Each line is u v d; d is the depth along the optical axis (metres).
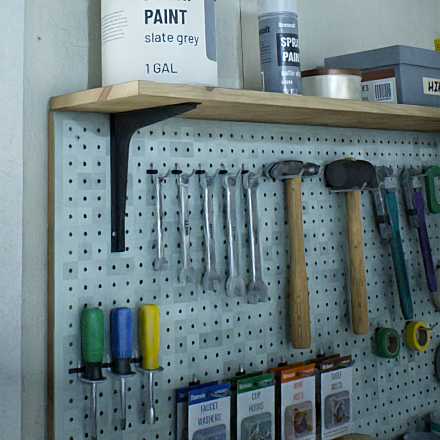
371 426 1.431
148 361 1.128
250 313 1.299
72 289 1.103
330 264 1.441
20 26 1.136
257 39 1.465
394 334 1.478
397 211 1.536
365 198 1.538
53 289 1.089
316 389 1.351
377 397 1.455
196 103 1.068
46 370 1.080
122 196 1.163
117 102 1.054
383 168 1.545
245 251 1.318
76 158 1.148
